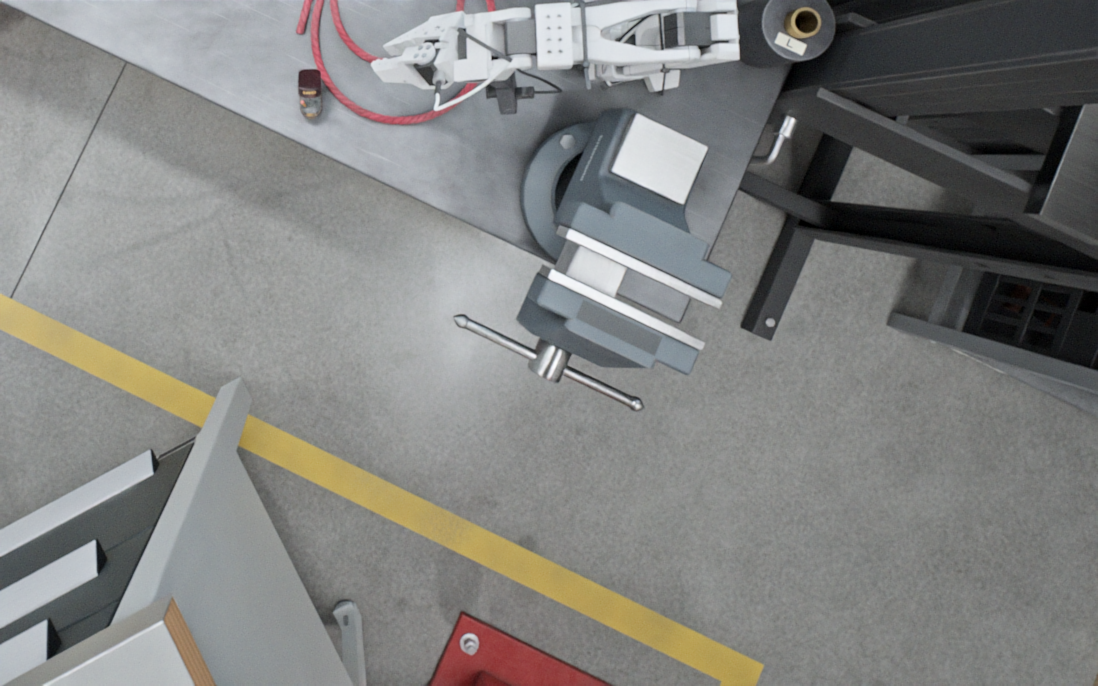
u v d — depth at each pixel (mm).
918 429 1691
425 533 1678
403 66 684
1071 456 1686
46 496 1685
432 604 1668
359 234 1721
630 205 684
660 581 1670
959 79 640
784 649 1661
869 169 1729
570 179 833
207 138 1736
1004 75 599
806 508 1680
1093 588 1668
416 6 845
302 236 1721
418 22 844
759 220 1721
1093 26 532
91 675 686
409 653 1662
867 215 1530
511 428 1692
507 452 1689
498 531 1678
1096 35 527
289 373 1701
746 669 1658
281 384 1700
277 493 1684
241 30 844
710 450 1689
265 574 1250
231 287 1714
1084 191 762
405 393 1698
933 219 1337
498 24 645
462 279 1714
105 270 1717
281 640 1174
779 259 1679
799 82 858
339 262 1717
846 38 809
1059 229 777
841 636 1662
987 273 1577
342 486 1685
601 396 1697
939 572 1671
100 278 1716
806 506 1680
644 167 712
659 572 1672
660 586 1670
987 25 627
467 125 837
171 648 688
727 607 1667
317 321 1709
